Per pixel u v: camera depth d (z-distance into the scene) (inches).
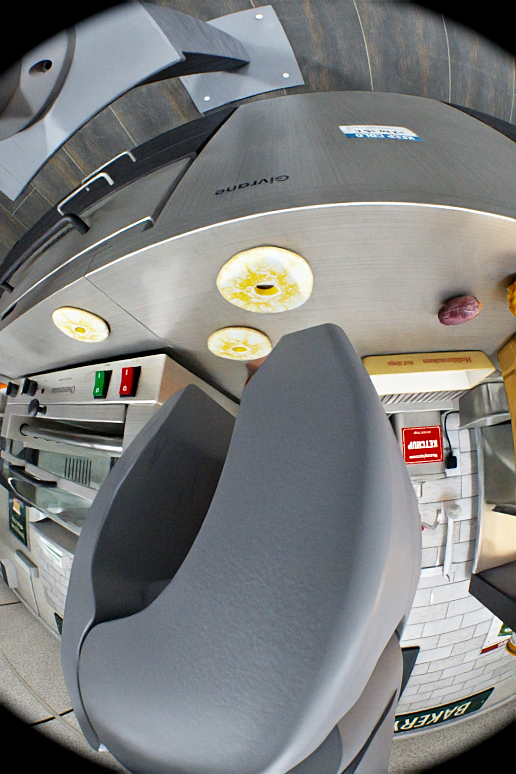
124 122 17.96
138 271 6.94
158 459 2.61
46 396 13.82
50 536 26.29
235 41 6.65
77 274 7.04
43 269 10.96
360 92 12.70
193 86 14.63
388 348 11.65
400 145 6.34
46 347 11.87
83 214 12.48
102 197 12.59
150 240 6.08
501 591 11.43
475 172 5.02
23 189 3.23
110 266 6.53
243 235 5.83
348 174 5.98
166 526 2.45
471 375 12.41
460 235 4.71
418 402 19.38
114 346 12.20
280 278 7.02
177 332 10.93
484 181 4.78
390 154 6.13
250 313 9.48
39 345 11.53
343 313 9.16
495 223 3.87
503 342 9.47
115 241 8.11
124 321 9.83
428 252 5.62
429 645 16.37
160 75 4.62
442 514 23.13
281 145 7.93
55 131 2.08
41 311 8.28
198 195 7.52
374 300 8.19
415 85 11.06
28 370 15.91
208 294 8.33
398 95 11.47
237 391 19.82
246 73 13.44
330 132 7.77
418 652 16.00
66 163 21.09
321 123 8.58
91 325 9.39
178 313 9.44
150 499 2.42
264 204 5.28
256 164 7.51
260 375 2.21
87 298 7.97
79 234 10.59
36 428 15.78
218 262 6.82
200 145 11.02
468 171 5.09
